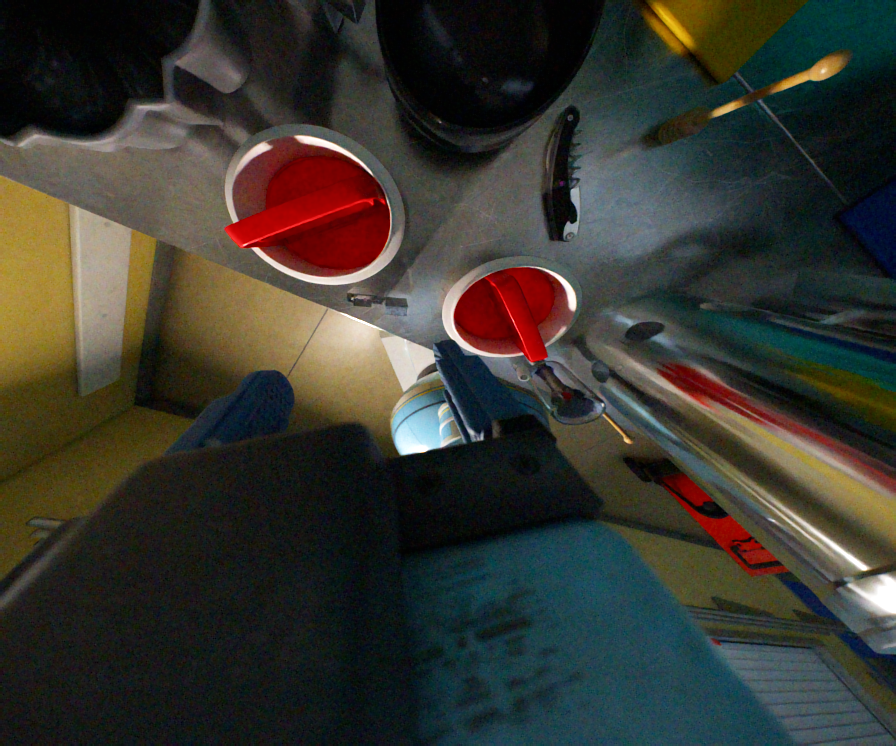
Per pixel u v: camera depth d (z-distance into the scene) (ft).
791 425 0.521
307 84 0.674
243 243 0.619
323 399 5.070
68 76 0.647
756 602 8.225
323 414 5.337
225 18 0.471
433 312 1.077
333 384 4.832
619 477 7.017
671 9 0.594
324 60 0.649
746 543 4.531
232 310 3.895
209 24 0.431
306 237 0.844
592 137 0.745
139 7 0.565
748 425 0.573
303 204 0.566
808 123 0.731
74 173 0.782
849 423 0.470
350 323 4.052
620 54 0.649
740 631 6.754
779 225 0.891
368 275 0.810
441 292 1.024
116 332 3.295
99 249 2.502
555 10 0.544
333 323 4.049
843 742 5.819
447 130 0.562
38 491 3.338
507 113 0.661
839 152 0.772
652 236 0.908
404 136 0.739
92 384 3.479
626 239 0.913
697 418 0.665
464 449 0.180
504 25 0.581
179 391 4.898
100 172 0.781
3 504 3.124
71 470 3.642
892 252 0.929
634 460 6.515
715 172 0.798
